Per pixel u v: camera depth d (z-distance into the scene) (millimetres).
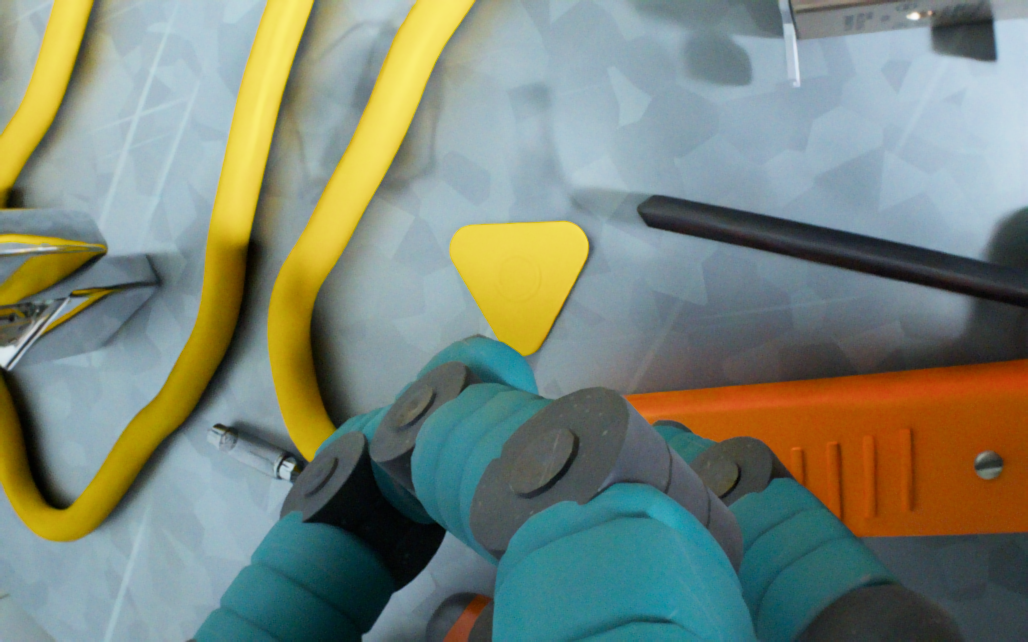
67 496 265
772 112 167
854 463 149
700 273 177
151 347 239
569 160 184
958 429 141
